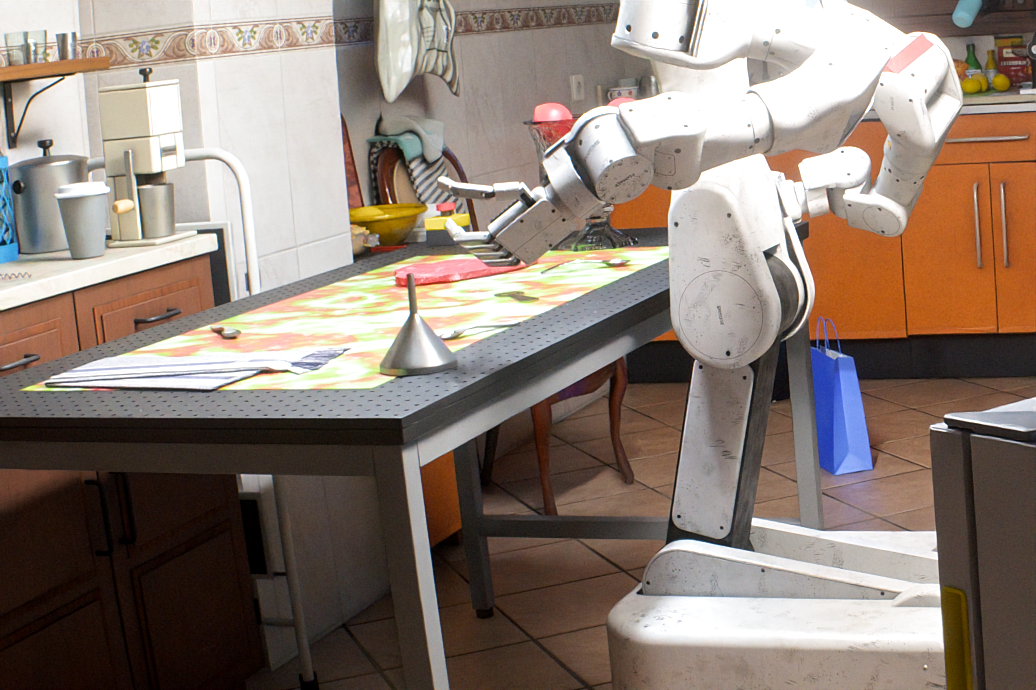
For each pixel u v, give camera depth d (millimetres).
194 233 3116
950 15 6368
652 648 2528
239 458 2008
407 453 1981
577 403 5834
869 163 3033
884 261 5961
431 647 2014
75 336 2727
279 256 3574
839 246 5978
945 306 5953
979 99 5799
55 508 2644
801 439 3591
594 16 6030
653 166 2243
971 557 1550
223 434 1996
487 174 5209
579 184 2194
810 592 2643
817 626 2517
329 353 2352
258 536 3300
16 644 2521
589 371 2507
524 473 5042
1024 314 5914
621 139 2200
